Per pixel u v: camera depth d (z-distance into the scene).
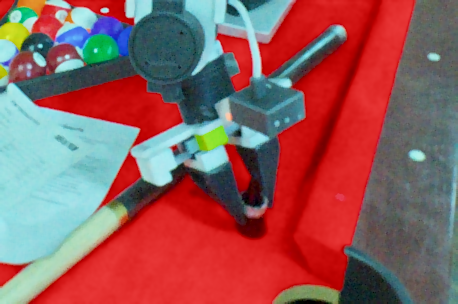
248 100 0.432
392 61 0.658
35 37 0.747
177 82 0.418
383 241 0.435
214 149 0.475
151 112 0.664
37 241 0.498
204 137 0.468
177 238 0.497
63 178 0.573
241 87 0.697
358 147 0.531
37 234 0.508
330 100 0.662
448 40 0.693
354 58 0.739
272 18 0.818
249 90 0.446
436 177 0.491
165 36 0.418
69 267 0.470
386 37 0.708
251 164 0.497
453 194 0.473
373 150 0.526
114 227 0.498
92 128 0.643
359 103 0.591
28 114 0.671
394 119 0.565
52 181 0.570
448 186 0.481
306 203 0.478
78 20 0.799
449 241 0.431
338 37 0.747
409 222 0.450
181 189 0.549
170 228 0.507
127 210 0.508
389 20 0.747
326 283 0.448
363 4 0.876
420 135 0.541
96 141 0.622
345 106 0.590
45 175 0.578
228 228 0.503
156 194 0.532
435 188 0.480
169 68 0.419
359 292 0.430
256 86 0.425
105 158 0.596
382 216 0.457
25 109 0.676
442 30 0.716
